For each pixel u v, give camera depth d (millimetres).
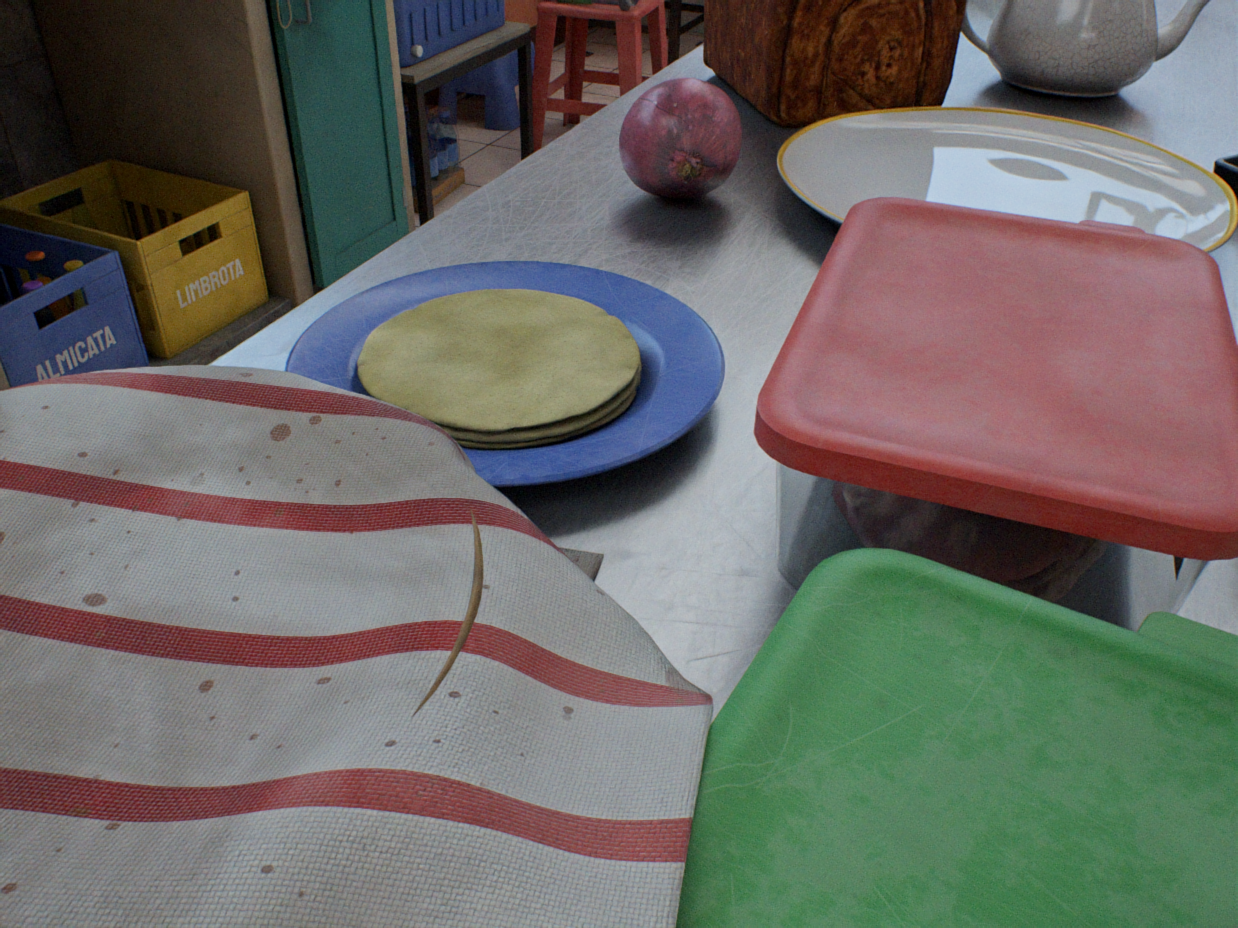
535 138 3240
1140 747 230
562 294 513
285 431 300
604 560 372
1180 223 608
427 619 238
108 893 181
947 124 737
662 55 3266
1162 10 1107
